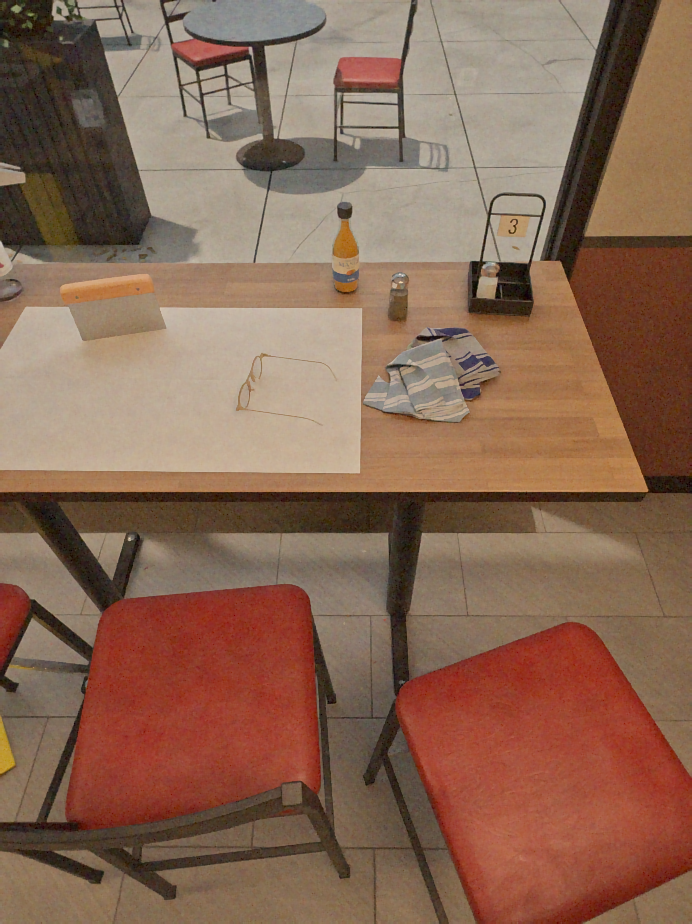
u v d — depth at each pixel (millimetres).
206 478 888
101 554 2013
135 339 1093
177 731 930
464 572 1954
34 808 1540
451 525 2071
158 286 1198
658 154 1228
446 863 1455
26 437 943
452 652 1786
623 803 861
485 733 923
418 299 1162
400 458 908
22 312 1148
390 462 904
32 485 884
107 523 2093
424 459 907
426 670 1752
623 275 1450
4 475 896
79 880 1443
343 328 1107
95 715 954
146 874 1193
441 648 1794
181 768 900
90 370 1041
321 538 2043
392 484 877
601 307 1524
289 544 2029
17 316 1141
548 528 2058
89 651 1337
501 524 2072
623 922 1381
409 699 966
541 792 871
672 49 1085
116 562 1993
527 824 846
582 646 1015
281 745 919
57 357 1064
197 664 996
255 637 1025
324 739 1293
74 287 1001
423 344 1021
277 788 596
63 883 1440
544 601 1887
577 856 825
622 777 882
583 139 1263
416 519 1404
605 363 1671
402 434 939
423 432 941
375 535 2048
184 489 876
